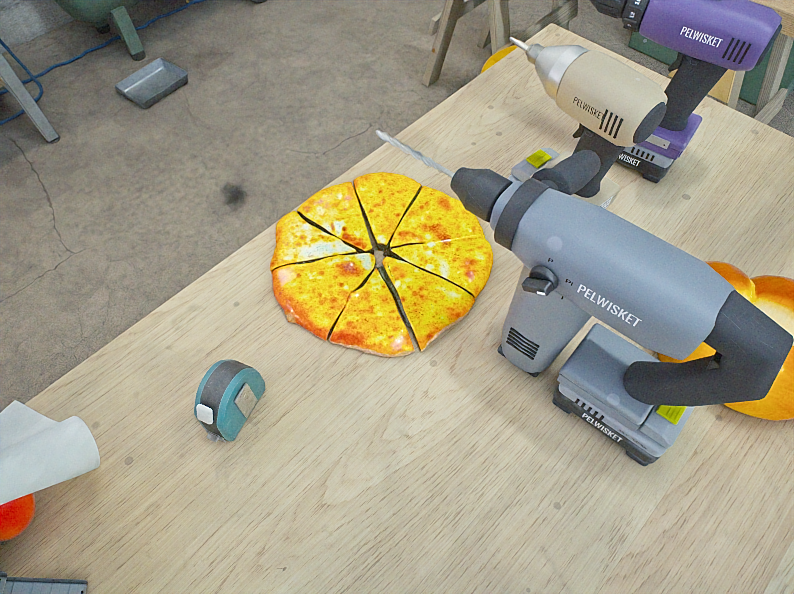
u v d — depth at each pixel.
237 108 2.234
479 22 2.534
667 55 2.317
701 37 0.606
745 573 0.506
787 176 0.771
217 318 0.660
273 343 0.641
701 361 0.457
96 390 0.612
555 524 0.531
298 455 0.570
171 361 0.630
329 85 2.305
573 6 2.064
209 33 2.516
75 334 1.681
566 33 0.960
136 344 0.643
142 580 0.510
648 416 0.522
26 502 0.508
